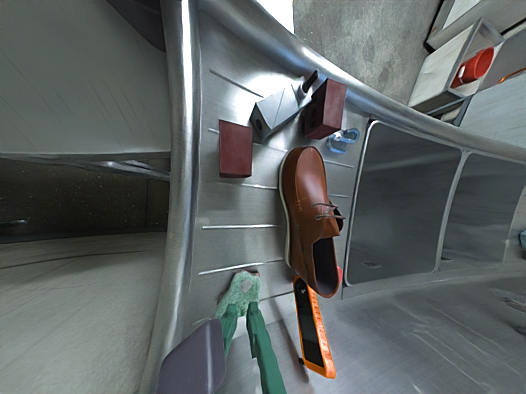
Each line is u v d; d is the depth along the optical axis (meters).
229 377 0.211
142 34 0.220
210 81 0.193
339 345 0.266
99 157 0.233
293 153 0.229
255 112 0.192
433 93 1.725
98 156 0.229
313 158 0.224
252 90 0.216
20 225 0.735
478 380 0.282
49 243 0.665
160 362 0.188
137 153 0.231
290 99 0.198
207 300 0.223
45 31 0.198
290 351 0.243
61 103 0.202
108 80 0.214
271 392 0.114
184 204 0.176
